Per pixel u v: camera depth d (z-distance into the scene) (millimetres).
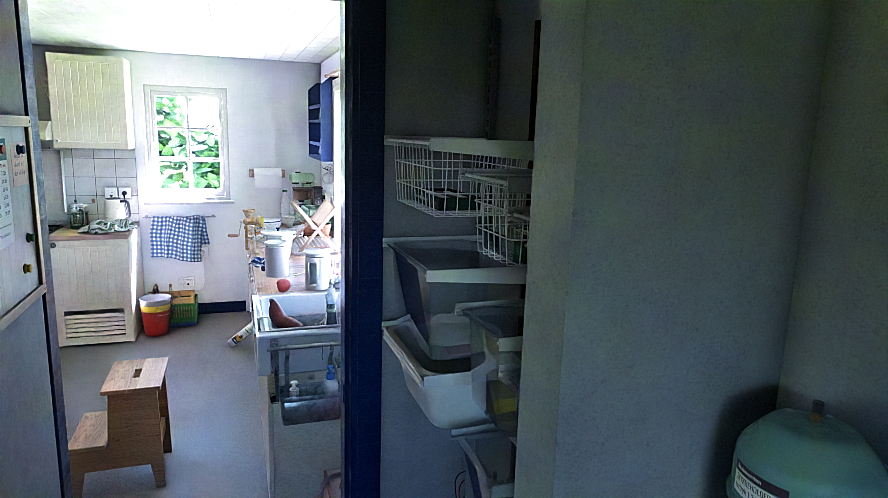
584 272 683
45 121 4382
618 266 697
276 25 3374
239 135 5172
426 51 1621
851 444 632
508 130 1597
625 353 723
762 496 650
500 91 1637
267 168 5201
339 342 2400
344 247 1678
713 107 699
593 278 688
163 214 5089
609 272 694
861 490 609
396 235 1688
